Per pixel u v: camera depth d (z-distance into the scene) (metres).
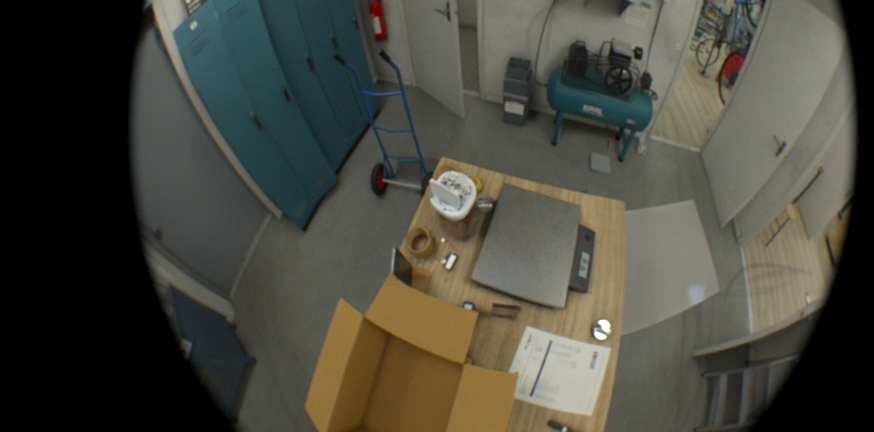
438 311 0.465
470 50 3.392
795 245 0.860
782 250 0.943
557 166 2.054
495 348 0.520
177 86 0.473
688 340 0.892
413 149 2.178
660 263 1.361
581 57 1.659
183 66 0.453
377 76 2.917
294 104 1.216
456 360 0.365
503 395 0.330
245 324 0.758
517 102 2.205
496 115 2.480
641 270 1.358
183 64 0.450
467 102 2.617
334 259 1.411
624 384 0.836
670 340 0.947
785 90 0.727
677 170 1.950
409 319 0.431
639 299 1.215
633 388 0.797
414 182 1.941
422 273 0.666
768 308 0.668
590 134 2.304
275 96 1.063
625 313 1.171
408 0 2.067
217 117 0.644
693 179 1.853
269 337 0.803
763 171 0.958
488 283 0.617
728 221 1.339
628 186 1.880
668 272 1.295
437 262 0.697
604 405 0.357
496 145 2.217
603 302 0.586
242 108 0.835
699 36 4.520
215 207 0.887
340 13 1.568
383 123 2.409
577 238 0.703
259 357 0.643
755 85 1.131
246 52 0.777
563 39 1.950
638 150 2.100
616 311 0.558
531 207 0.784
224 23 0.576
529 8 1.874
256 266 1.153
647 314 1.125
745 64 1.299
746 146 1.237
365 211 1.726
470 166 0.955
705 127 2.381
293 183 1.349
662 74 1.768
